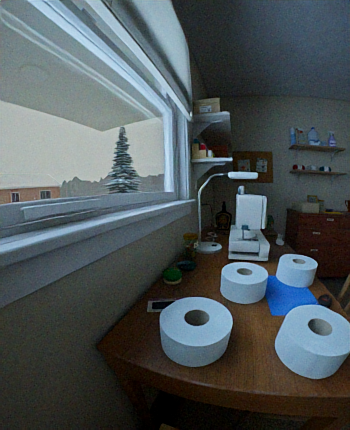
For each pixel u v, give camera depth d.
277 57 0.926
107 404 0.271
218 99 0.847
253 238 0.727
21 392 0.117
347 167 1.403
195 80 1.102
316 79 1.057
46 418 0.132
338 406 0.122
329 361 0.141
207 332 0.243
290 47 0.776
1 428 0.078
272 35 0.709
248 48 0.896
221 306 0.312
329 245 1.309
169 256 0.698
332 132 1.353
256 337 0.278
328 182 1.539
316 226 1.340
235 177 0.712
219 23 0.687
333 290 1.253
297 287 0.431
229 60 1.086
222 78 1.388
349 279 0.479
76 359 0.226
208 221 1.726
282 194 1.783
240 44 0.866
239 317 0.349
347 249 1.232
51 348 0.185
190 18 0.662
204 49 0.973
